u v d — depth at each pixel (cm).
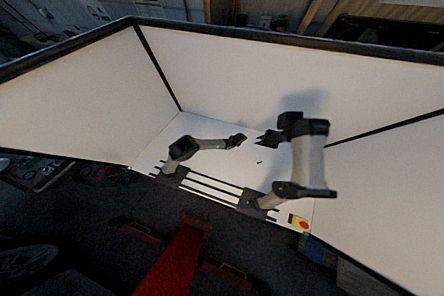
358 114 46.4
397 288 27.6
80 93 37.8
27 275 80.9
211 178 66.4
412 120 40.5
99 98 42.8
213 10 54.6
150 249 114.4
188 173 69.5
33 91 30.0
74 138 42.1
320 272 80.1
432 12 44.1
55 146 38.7
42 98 31.7
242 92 55.1
